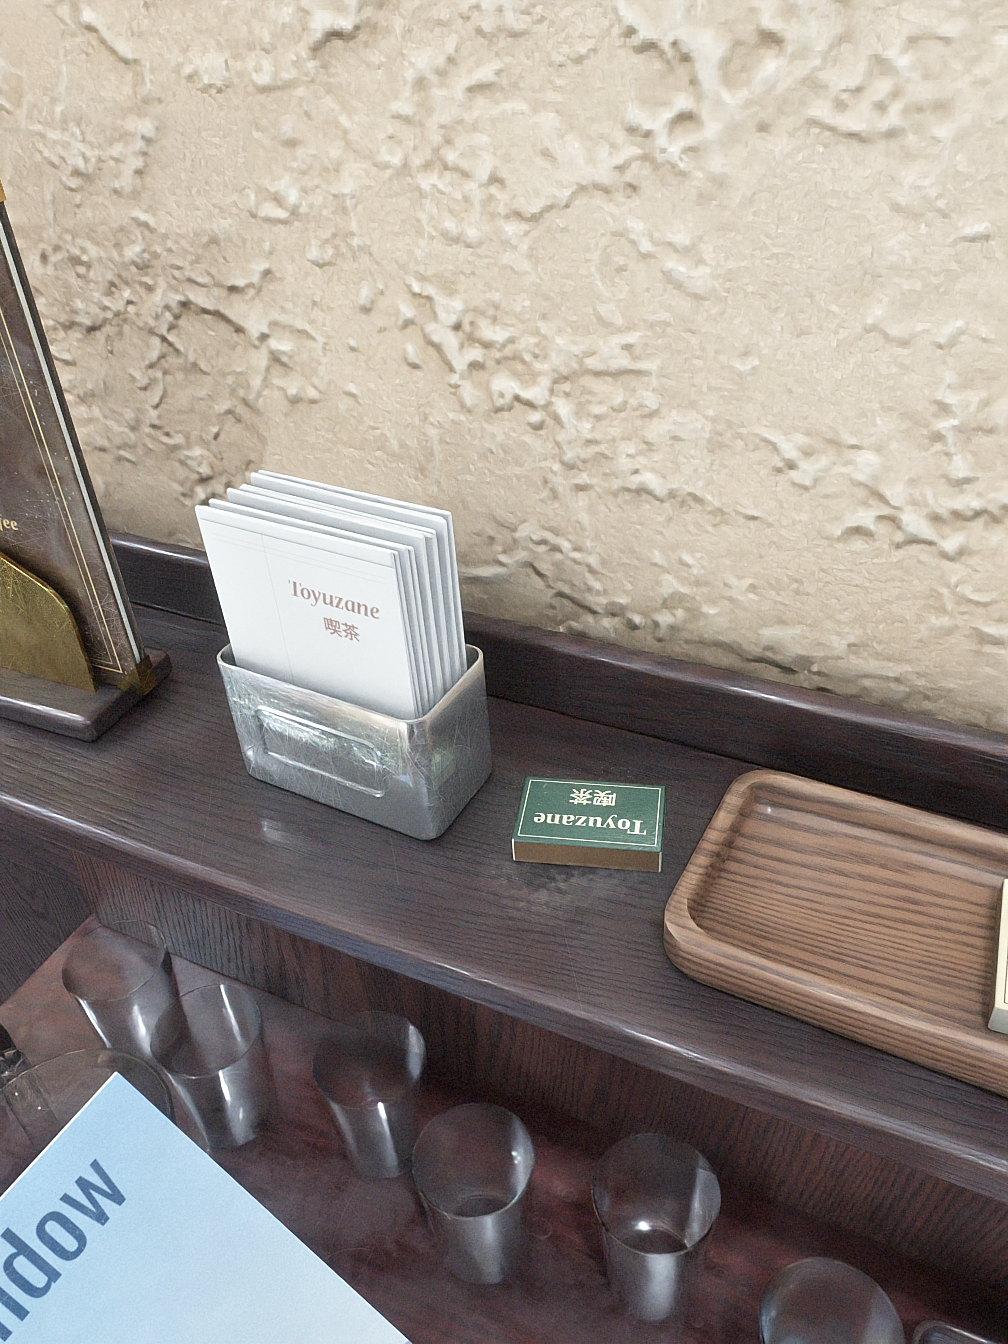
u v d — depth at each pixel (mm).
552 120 378
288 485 409
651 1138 658
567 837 416
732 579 451
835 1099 339
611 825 420
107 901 803
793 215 361
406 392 470
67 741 498
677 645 483
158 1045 745
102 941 820
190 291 491
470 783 444
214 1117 700
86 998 779
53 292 529
